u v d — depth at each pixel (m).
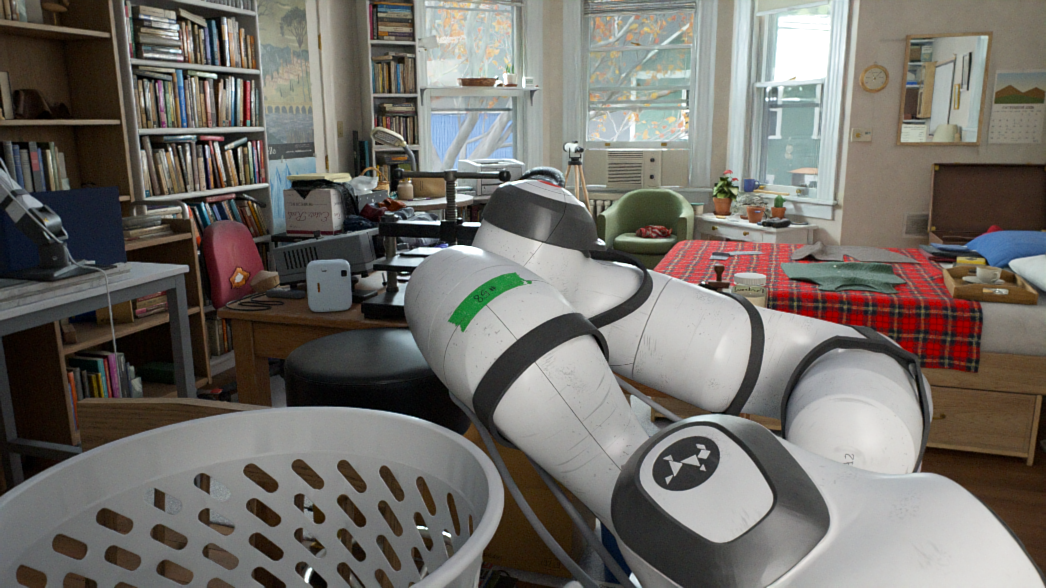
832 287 3.097
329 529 0.583
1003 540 0.285
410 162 5.439
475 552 0.387
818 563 0.303
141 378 3.289
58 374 2.653
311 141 5.154
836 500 0.324
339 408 0.579
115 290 2.028
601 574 2.190
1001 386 2.832
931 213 4.499
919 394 0.654
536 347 0.511
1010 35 4.586
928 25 4.708
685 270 3.523
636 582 1.017
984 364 2.835
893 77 4.824
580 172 5.901
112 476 0.516
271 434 0.576
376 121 5.487
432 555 0.542
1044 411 3.384
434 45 5.644
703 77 5.919
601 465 0.526
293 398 1.464
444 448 0.532
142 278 2.111
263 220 4.262
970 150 4.773
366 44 5.376
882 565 0.289
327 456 0.579
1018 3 4.541
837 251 3.958
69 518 0.486
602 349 0.575
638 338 0.729
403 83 5.527
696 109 5.981
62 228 1.977
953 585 0.278
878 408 0.597
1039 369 2.781
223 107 3.901
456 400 0.665
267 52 4.657
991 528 0.289
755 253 3.926
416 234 1.861
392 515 0.892
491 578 2.093
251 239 3.756
